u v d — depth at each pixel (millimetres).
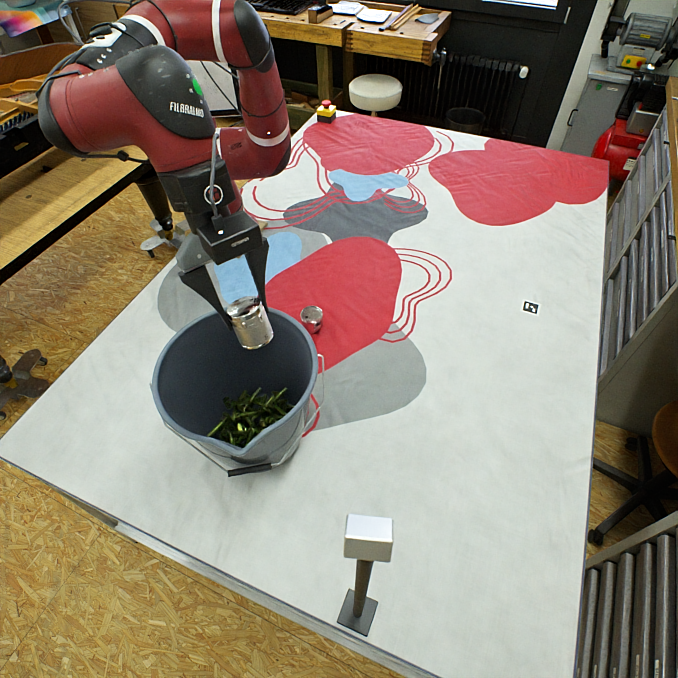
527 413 1053
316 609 804
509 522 896
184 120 495
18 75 2092
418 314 1255
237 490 945
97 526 1690
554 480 949
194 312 1270
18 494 1770
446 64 3198
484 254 1414
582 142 2856
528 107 3245
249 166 1152
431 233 1483
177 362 875
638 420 1843
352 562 853
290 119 3413
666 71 2581
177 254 597
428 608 802
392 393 1093
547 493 932
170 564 1605
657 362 1587
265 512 915
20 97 1974
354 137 1902
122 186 1900
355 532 374
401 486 947
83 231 2849
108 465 982
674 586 908
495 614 794
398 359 1158
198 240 588
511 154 1802
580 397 1078
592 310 1258
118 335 1220
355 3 3054
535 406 1065
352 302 1288
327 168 1746
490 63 3009
